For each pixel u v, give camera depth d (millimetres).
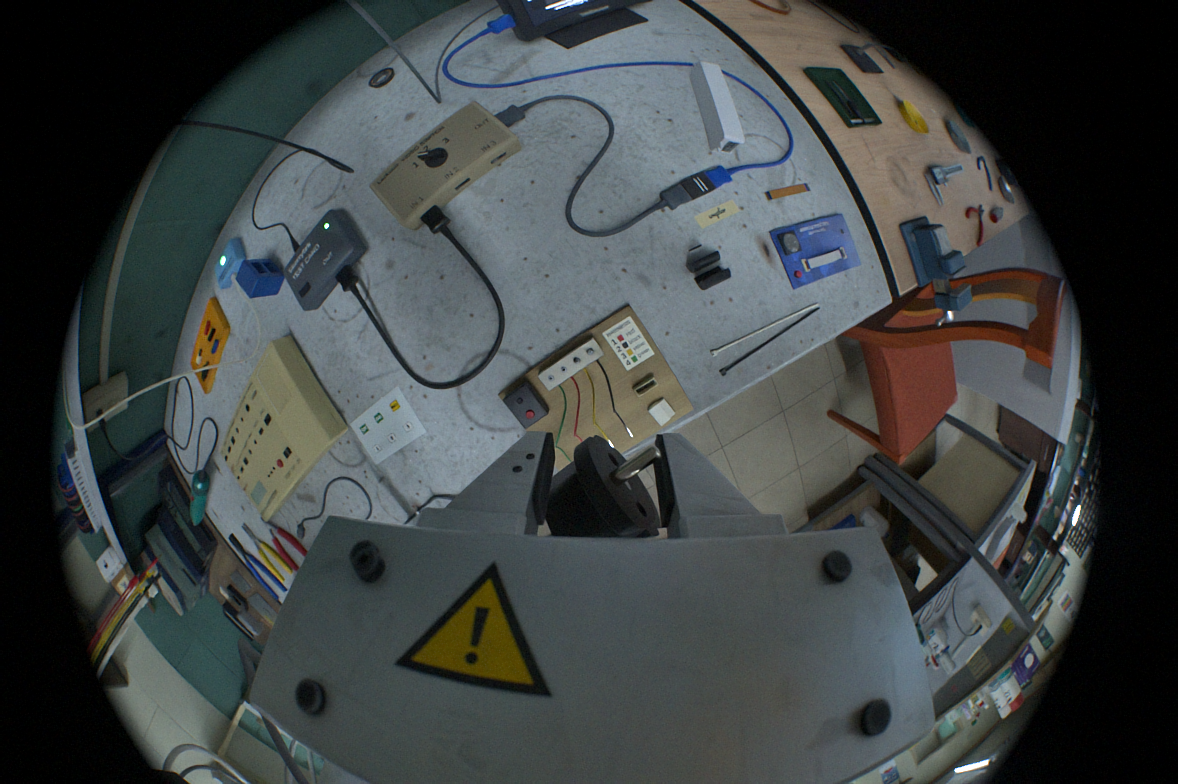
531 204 233
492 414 326
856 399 1079
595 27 108
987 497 555
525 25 90
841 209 201
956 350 651
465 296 273
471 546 53
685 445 100
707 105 154
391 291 266
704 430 1174
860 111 107
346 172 193
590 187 225
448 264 258
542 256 257
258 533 432
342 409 322
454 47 118
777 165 189
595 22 102
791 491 1289
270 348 243
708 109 157
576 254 256
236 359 282
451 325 285
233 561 495
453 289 269
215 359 265
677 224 238
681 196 216
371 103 148
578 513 102
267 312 259
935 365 543
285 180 177
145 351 166
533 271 263
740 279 257
